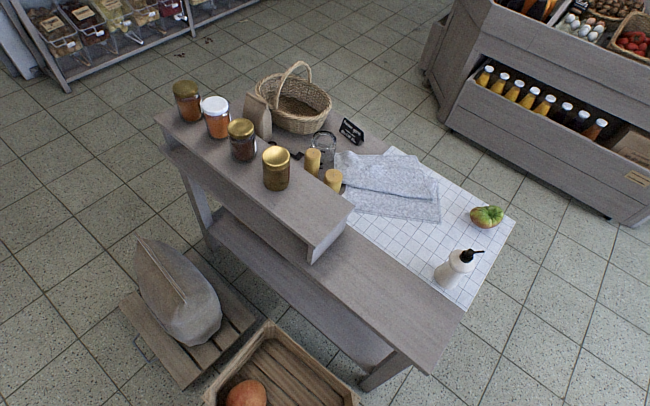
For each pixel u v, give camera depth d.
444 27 2.473
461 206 1.185
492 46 2.052
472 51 2.143
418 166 1.269
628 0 1.964
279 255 1.580
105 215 1.885
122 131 2.253
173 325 1.230
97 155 2.120
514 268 1.924
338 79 2.793
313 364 1.350
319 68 2.857
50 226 1.818
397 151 1.312
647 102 1.733
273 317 1.649
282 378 1.408
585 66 1.809
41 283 1.643
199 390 1.447
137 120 2.323
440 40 2.537
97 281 1.673
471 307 1.768
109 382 1.434
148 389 1.433
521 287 1.860
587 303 1.840
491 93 2.118
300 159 1.244
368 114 2.575
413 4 3.686
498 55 2.060
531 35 1.882
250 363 1.429
